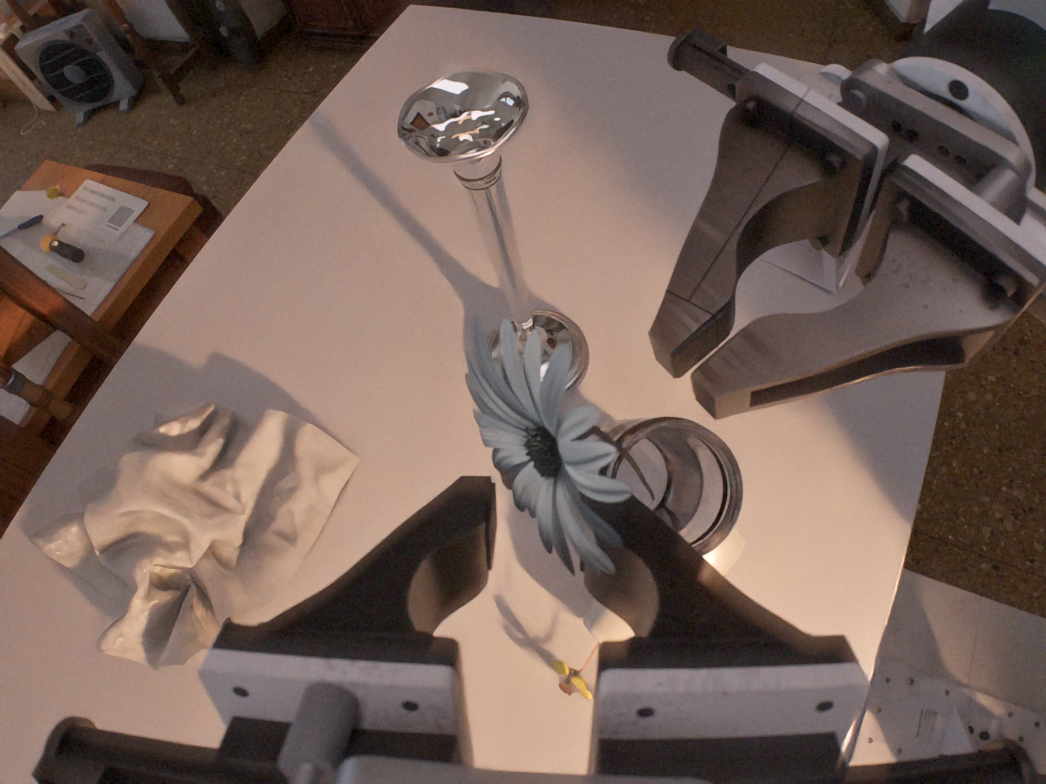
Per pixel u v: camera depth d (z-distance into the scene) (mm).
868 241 155
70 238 871
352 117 689
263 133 2028
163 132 2170
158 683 433
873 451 419
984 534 1080
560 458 133
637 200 558
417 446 485
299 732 82
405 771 75
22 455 687
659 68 637
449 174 616
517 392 133
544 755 371
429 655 94
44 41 2025
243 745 92
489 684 397
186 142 2104
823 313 137
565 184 582
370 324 547
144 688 433
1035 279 112
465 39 722
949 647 625
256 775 91
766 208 152
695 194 549
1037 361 1206
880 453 417
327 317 560
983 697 585
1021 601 1012
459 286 549
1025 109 124
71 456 545
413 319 541
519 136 623
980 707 581
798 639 93
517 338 477
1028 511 1079
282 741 93
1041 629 608
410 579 123
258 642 96
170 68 2206
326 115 701
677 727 91
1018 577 1032
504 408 141
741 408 152
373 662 92
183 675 433
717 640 94
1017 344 1233
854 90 148
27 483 706
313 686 89
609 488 109
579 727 375
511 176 599
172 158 2076
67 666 450
